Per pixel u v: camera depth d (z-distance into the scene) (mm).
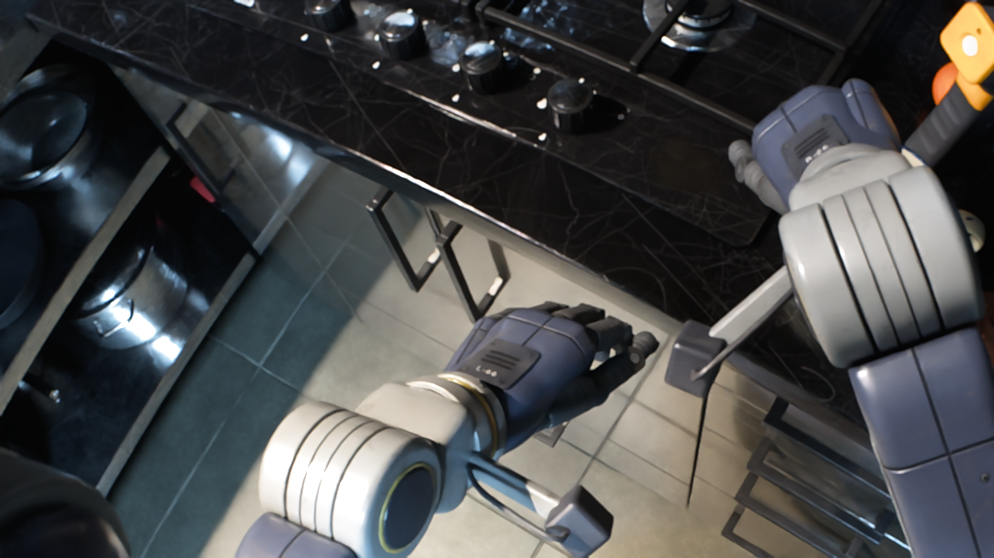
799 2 731
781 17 685
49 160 1127
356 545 425
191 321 1458
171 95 927
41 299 1105
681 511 1570
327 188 968
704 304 697
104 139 1141
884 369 363
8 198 1079
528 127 718
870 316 344
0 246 1118
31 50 826
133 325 1391
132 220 1315
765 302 434
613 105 719
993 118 633
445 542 1578
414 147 729
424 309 1227
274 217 1198
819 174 404
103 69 1163
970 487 371
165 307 1421
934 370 356
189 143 981
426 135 730
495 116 722
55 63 1064
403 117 734
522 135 717
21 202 1076
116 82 1157
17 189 1048
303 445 429
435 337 1338
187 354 1472
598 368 592
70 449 1435
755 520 1271
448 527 1582
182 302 1465
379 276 1195
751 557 1554
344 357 1636
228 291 1483
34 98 1083
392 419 478
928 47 729
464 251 929
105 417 1440
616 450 1358
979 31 540
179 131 952
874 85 723
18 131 1103
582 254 707
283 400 1629
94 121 1050
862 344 355
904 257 331
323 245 1200
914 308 341
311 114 740
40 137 1109
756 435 954
